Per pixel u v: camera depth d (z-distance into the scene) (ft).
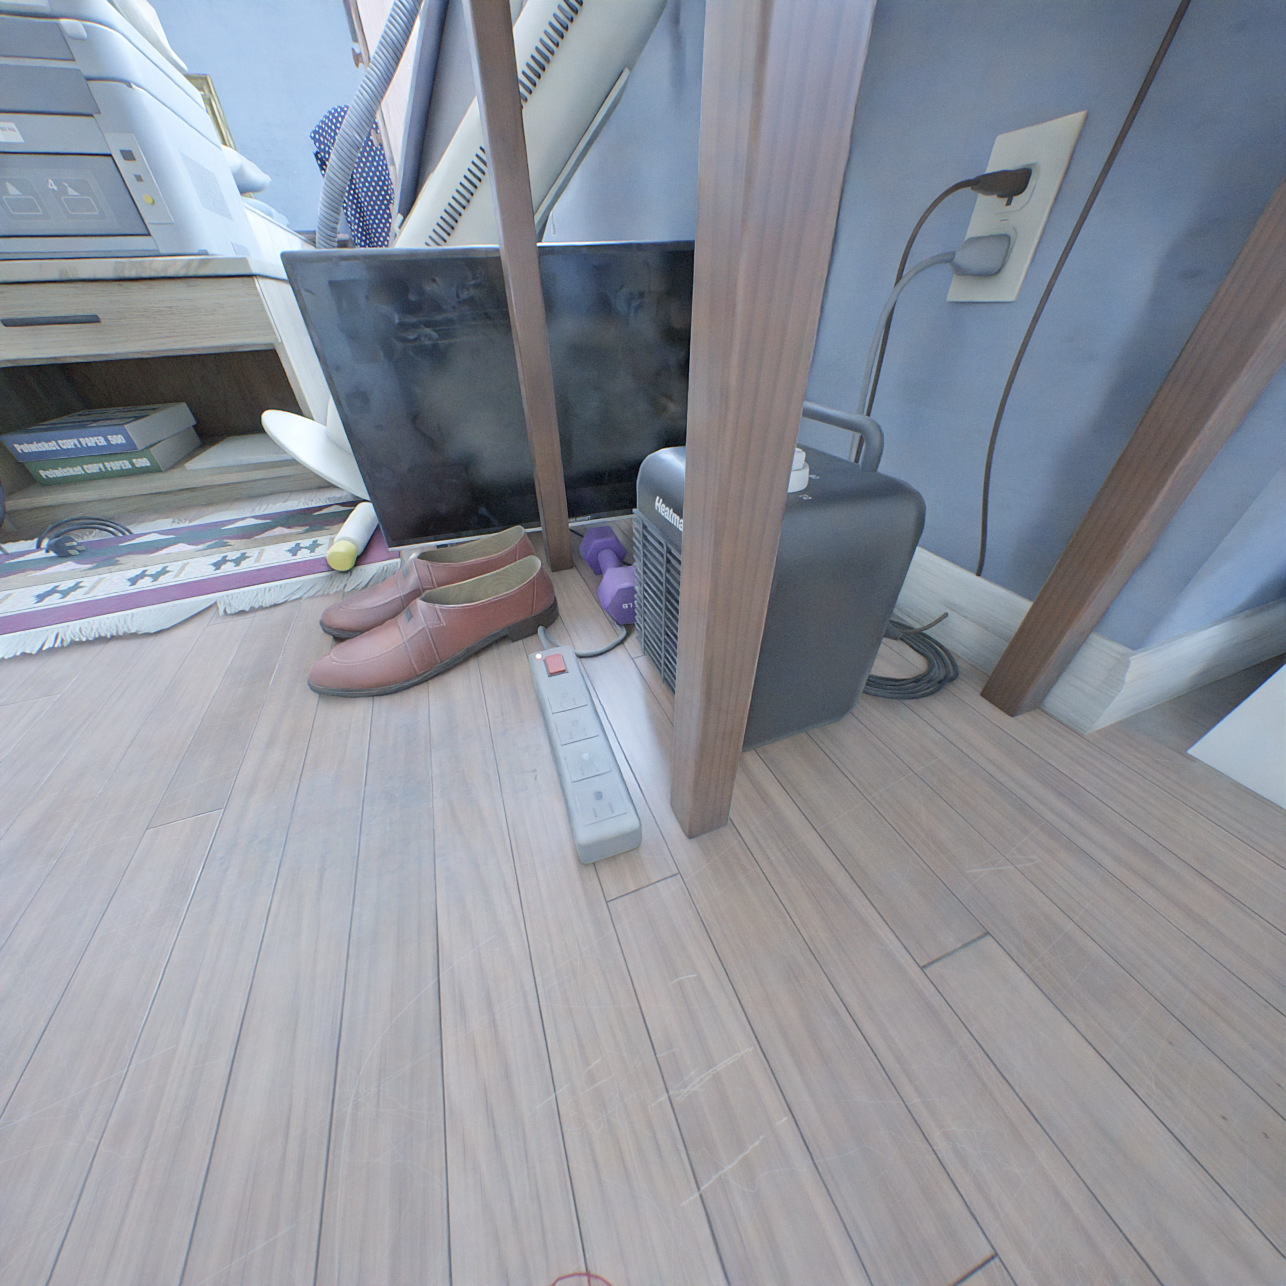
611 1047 0.866
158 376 4.045
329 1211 0.722
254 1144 0.783
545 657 1.596
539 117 2.288
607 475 2.425
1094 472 1.273
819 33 0.411
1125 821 1.181
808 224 0.492
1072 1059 0.828
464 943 1.015
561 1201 0.721
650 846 1.176
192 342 2.854
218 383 4.200
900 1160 0.741
